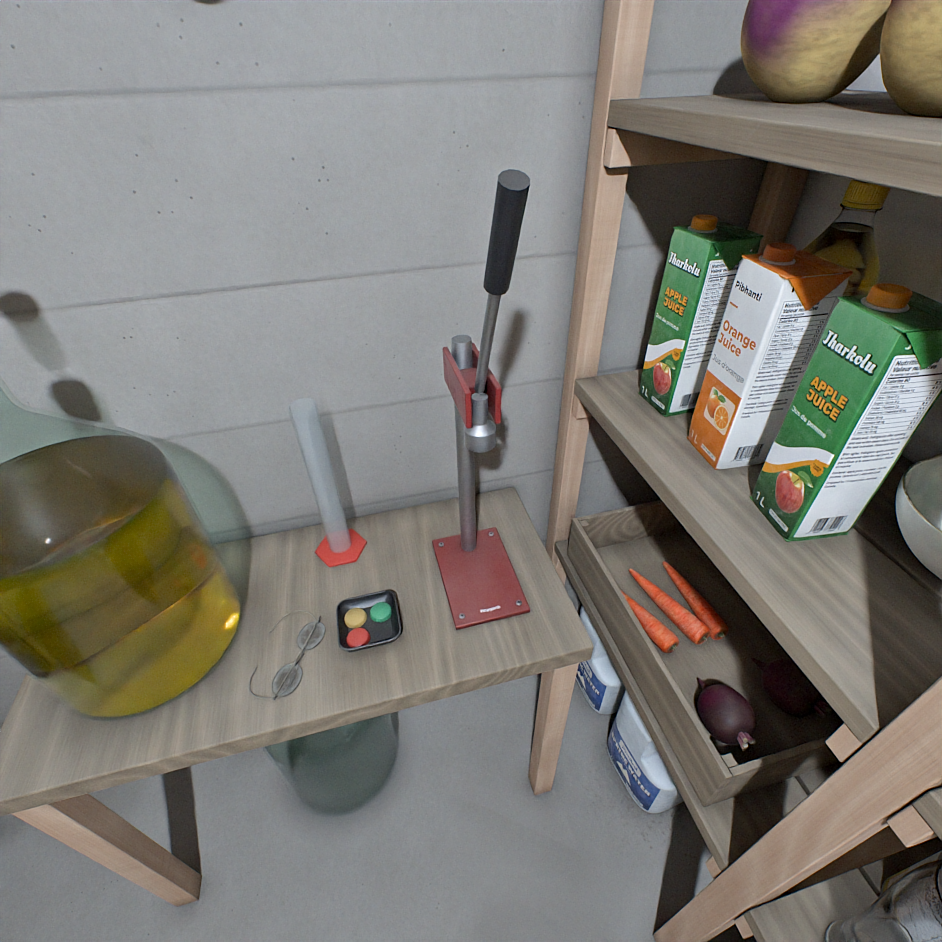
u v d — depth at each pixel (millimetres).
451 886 919
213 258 583
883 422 414
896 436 427
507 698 1184
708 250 545
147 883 809
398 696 629
